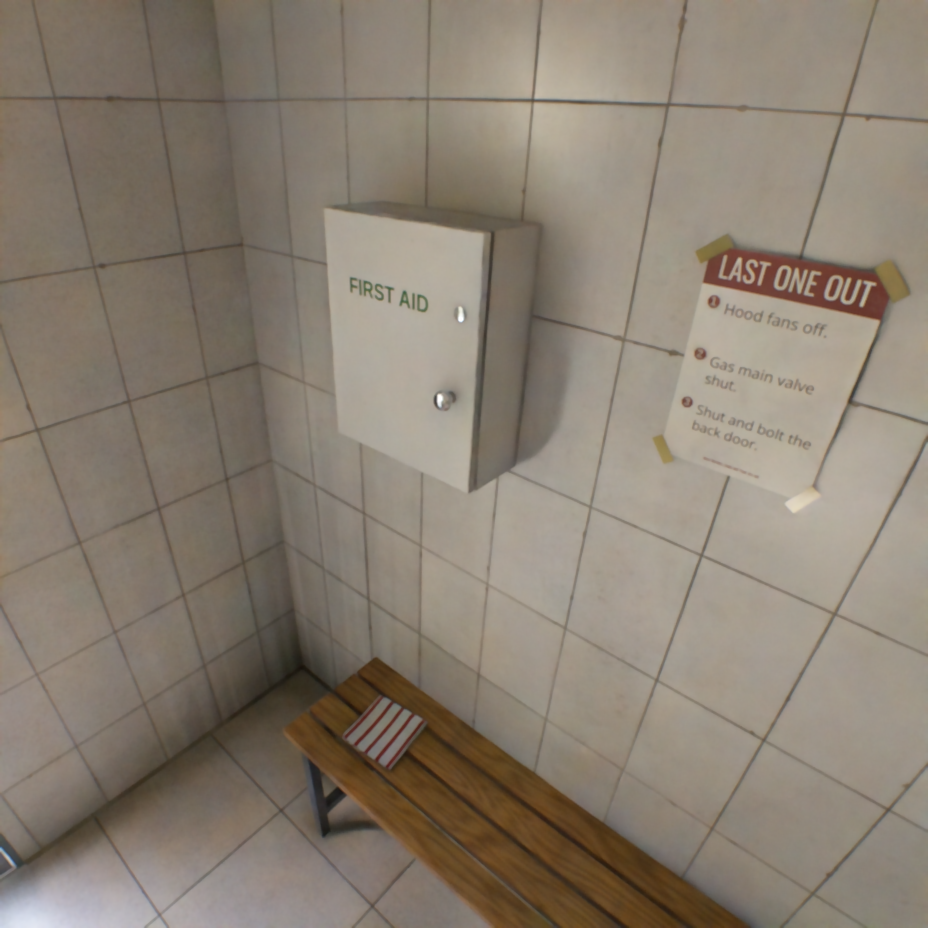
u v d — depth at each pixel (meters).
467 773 1.376
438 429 0.980
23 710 1.386
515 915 1.119
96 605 1.442
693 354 0.790
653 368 0.843
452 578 1.362
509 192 0.878
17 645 1.318
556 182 0.824
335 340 1.064
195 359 1.404
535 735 1.397
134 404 1.328
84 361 1.208
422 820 1.276
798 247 0.665
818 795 0.941
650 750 1.160
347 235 0.937
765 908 1.123
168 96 1.131
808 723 0.902
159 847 1.611
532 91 0.792
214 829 1.665
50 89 0.979
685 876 1.245
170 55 1.103
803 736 0.917
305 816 1.714
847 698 0.843
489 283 0.821
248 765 1.844
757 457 0.788
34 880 1.508
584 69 0.736
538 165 0.831
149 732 1.731
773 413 0.752
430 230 0.826
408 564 1.457
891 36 0.535
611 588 1.060
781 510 0.802
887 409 0.670
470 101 0.858
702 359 0.785
